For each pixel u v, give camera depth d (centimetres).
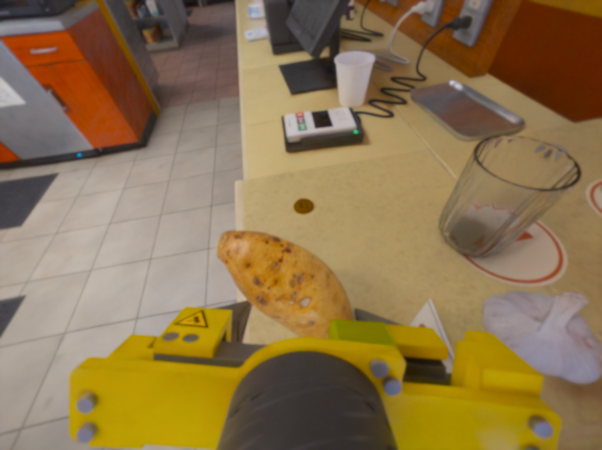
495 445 8.9
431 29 72.1
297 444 5.7
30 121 186.4
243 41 95.1
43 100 177.7
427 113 52.9
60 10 159.0
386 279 25.0
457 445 9.0
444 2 65.8
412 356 10.9
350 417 6.5
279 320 16.1
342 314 16.4
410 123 52.0
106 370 8.9
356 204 31.5
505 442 8.9
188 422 9.1
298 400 6.8
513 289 23.4
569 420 17.7
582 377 17.0
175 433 9.2
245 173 46.1
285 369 7.9
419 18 76.4
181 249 148.9
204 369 9.2
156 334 119.0
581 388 18.7
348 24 97.9
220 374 9.0
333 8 49.3
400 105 56.8
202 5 576.4
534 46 191.3
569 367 16.9
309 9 59.2
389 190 32.5
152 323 122.4
